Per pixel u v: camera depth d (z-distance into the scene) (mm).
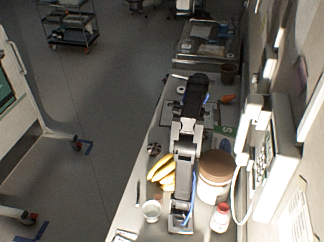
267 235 630
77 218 1989
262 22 1200
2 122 1913
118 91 3165
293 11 689
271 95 610
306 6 581
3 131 1934
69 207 2057
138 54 3823
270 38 955
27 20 4773
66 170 2317
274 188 533
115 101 3024
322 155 395
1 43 1813
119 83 3289
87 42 3742
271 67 795
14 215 1839
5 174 2013
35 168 2341
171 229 962
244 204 944
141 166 1190
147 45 4023
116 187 2179
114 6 5247
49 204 2080
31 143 2249
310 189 420
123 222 998
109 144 2533
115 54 3833
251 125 1092
